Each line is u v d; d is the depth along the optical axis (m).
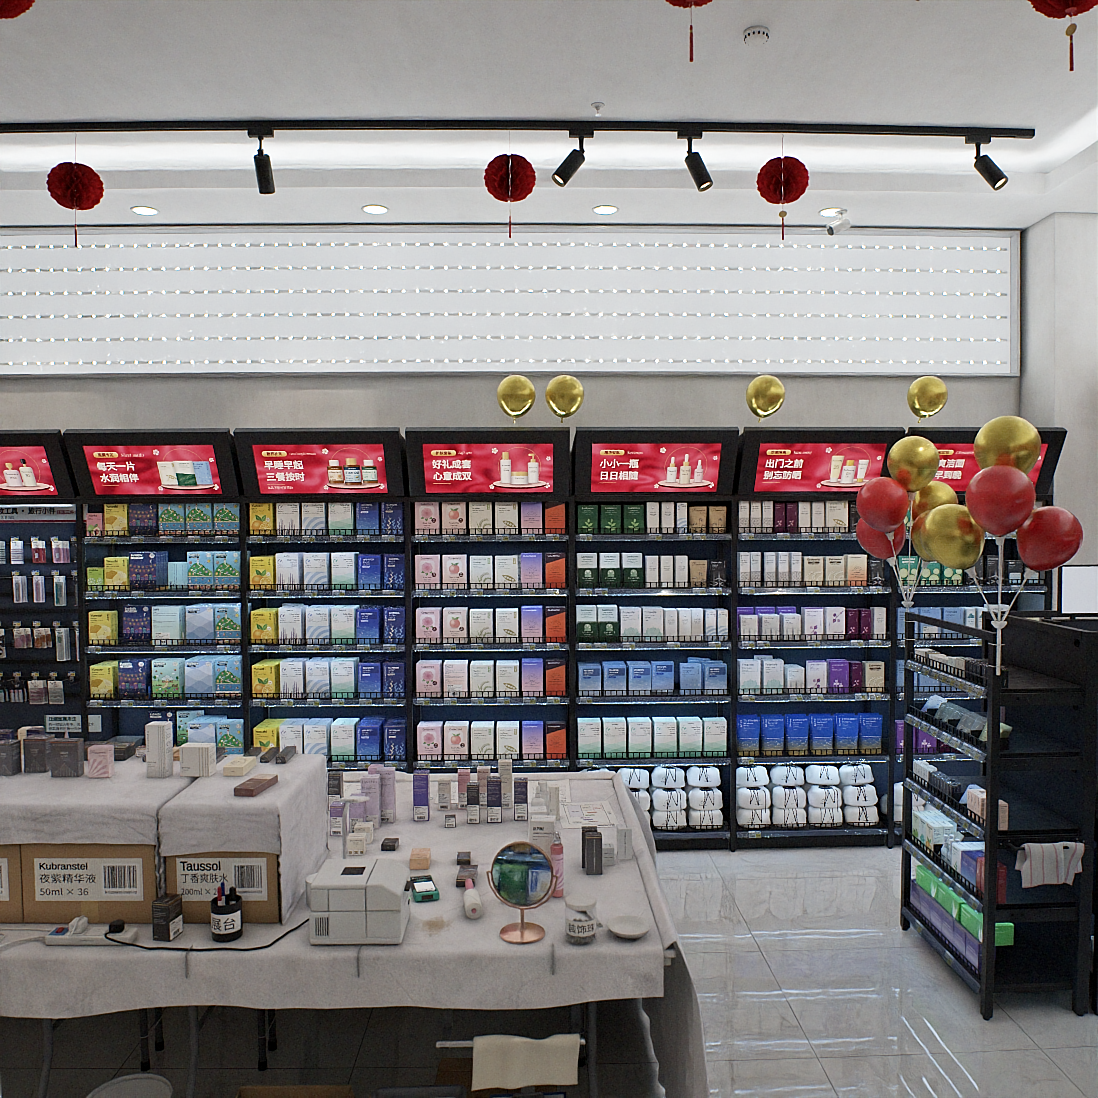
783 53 3.757
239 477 4.997
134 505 5.003
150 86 3.997
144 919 2.499
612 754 5.124
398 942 2.377
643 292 5.424
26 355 5.341
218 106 4.208
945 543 3.264
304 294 5.374
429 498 5.021
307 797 2.800
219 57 3.756
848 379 5.482
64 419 5.364
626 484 5.018
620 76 3.960
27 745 2.793
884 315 5.467
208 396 5.383
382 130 4.500
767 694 5.112
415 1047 3.218
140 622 5.084
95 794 2.577
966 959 3.515
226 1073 3.054
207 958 2.326
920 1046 3.193
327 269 5.370
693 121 4.416
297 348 5.383
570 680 5.072
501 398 4.817
